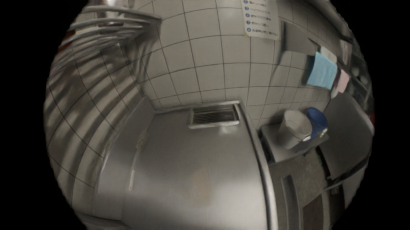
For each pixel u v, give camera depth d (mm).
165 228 136
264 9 193
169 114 589
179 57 403
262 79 479
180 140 427
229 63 429
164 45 349
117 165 245
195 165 330
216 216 181
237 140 387
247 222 145
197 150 379
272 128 731
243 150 348
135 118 425
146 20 210
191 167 325
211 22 284
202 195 241
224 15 255
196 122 488
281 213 417
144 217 153
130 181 256
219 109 538
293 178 668
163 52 374
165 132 476
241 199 213
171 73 461
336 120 393
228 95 566
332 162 357
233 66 440
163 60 404
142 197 220
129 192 223
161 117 578
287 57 356
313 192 382
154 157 366
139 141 409
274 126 741
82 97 118
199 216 184
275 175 786
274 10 179
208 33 324
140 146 391
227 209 195
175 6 207
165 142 426
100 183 121
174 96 566
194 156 359
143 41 309
